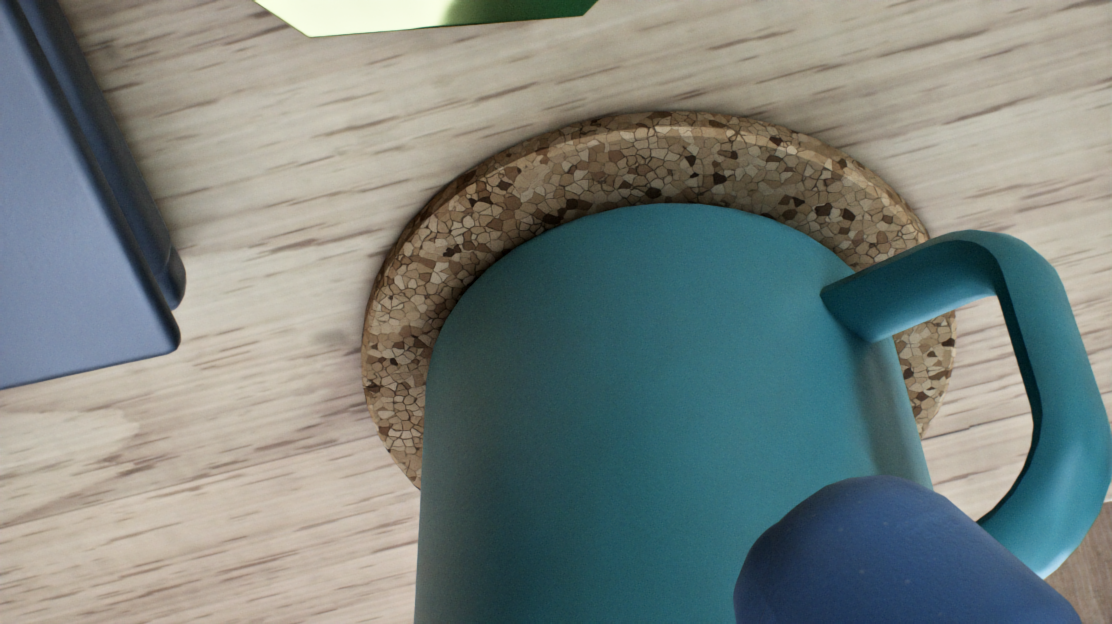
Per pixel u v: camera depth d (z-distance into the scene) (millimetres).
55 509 377
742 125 323
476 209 328
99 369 356
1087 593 1521
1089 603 1528
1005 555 159
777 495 276
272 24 312
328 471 373
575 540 273
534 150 323
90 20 311
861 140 330
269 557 387
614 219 322
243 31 313
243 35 313
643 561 266
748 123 324
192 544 384
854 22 315
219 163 328
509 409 301
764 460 281
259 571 389
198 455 369
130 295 316
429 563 300
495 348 314
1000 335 357
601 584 266
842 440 291
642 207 324
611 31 315
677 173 325
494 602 275
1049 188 337
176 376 357
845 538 157
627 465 280
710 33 316
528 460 290
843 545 157
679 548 267
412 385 352
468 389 314
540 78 320
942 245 300
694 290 307
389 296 339
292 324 350
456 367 322
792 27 316
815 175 326
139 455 369
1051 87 324
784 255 320
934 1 313
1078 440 263
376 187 332
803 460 283
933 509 160
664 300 306
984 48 319
